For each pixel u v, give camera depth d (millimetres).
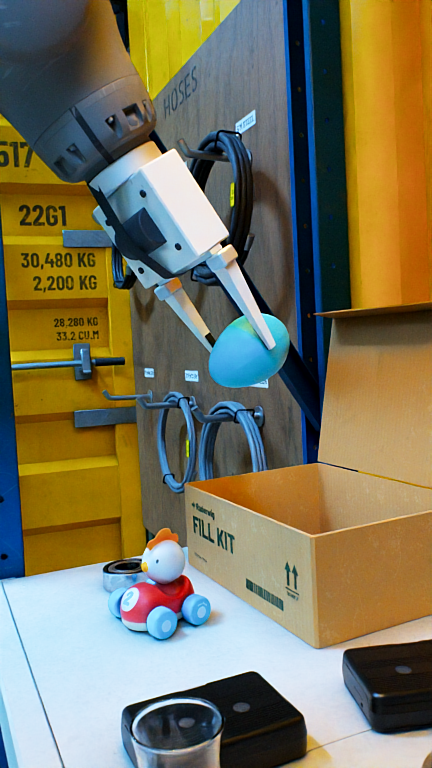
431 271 1081
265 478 948
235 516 763
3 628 719
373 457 881
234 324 575
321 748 481
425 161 1087
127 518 2450
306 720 517
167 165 515
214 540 818
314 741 490
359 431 912
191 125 1629
